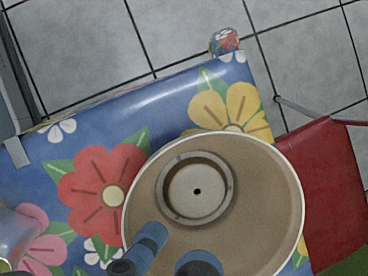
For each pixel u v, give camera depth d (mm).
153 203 333
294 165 698
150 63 1055
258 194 331
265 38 1102
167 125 343
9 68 831
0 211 315
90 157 335
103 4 998
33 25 972
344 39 1152
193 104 344
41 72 1002
